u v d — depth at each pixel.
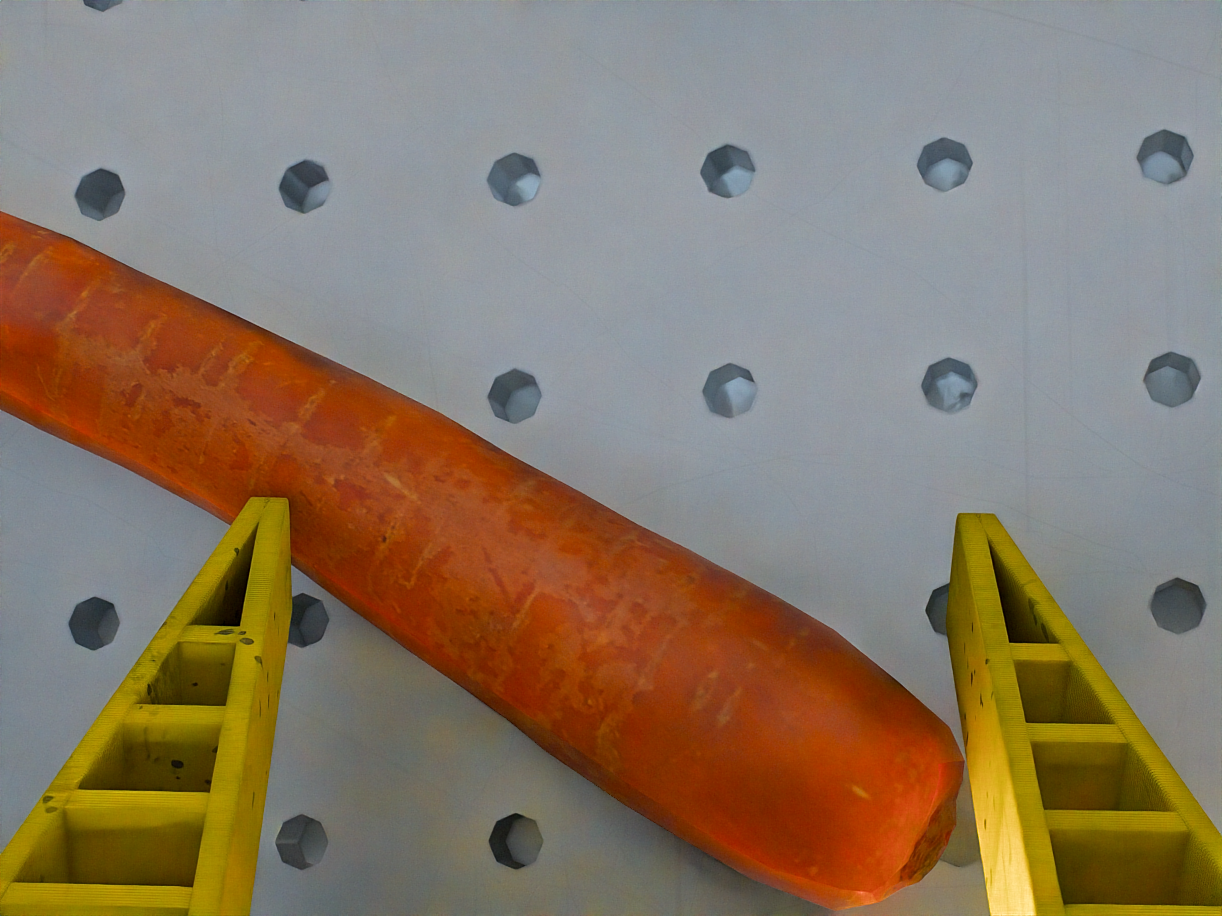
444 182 0.367
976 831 0.362
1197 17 0.357
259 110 0.371
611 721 0.331
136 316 0.351
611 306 0.362
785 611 0.338
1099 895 0.296
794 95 0.362
